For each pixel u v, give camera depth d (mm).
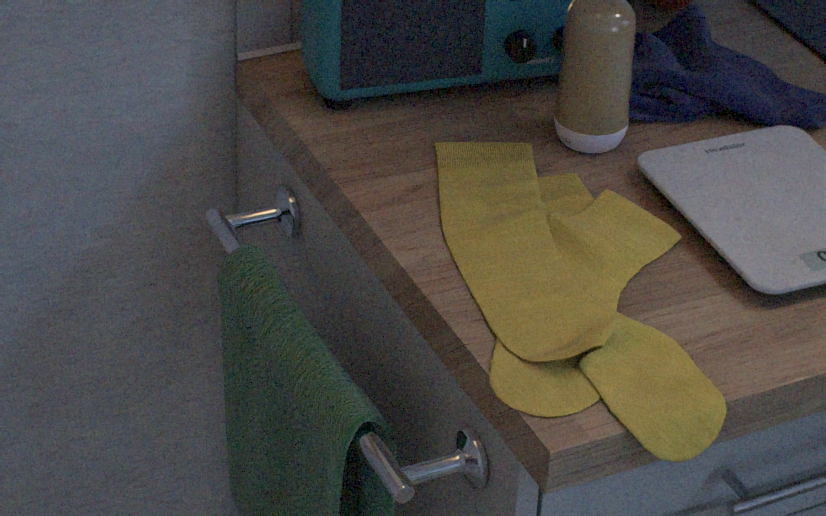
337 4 1667
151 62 1786
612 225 1587
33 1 1698
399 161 1674
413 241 1573
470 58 1734
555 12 1736
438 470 1467
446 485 1557
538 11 1730
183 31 1783
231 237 1707
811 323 1500
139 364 1967
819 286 1542
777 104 1763
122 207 1857
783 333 1488
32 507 2005
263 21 1804
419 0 1685
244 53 1813
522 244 1567
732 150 1677
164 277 1923
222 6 1787
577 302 1504
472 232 1580
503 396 1408
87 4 1724
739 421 1434
